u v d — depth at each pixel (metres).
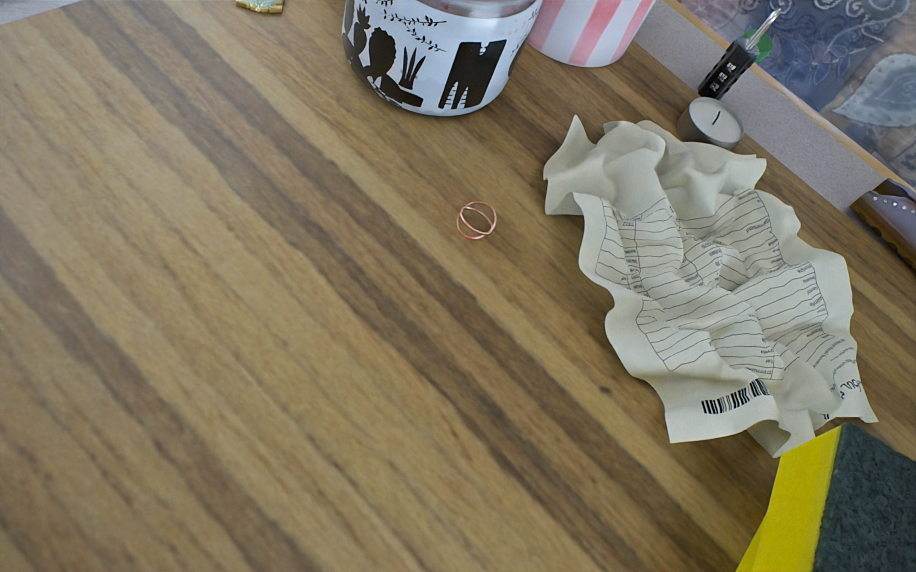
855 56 0.776
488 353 0.308
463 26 0.318
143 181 0.308
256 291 0.294
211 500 0.246
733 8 0.833
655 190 0.347
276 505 0.251
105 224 0.292
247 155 0.331
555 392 0.306
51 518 0.230
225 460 0.254
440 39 0.323
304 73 0.369
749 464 0.313
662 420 0.313
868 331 0.378
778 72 0.838
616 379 0.318
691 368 0.299
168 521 0.239
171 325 0.276
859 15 0.750
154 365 0.266
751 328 0.318
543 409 0.300
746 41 0.428
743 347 0.319
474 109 0.374
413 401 0.286
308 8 0.397
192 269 0.291
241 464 0.255
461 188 0.355
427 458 0.275
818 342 0.355
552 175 0.367
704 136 0.409
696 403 0.306
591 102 0.419
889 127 0.789
